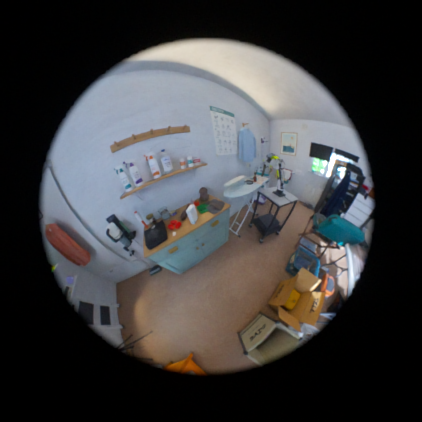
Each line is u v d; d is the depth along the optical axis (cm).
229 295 63.4
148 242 50.2
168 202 84.5
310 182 119.9
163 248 53.1
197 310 51.5
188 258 81.7
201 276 89.9
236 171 129.9
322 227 36.1
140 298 54.4
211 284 79.1
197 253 87.8
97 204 36.1
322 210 85.2
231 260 102.8
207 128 70.1
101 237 43.3
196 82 29.8
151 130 38.9
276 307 28.8
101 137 19.5
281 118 94.1
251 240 122.1
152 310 44.2
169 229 66.7
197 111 53.7
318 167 86.8
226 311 47.3
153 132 44.7
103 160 29.3
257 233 130.0
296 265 53.8
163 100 32.0
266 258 89.8
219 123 73.3
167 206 85.6
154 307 48.6
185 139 65.0
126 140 34.7
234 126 86.1
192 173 86.6
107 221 45.5
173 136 57.3
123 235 52.5
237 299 57.1
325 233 32.9
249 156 118.9
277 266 74.1
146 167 56.9
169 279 86.8
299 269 44.1
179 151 68.0
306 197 140.1
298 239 90.0
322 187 90.4
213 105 56.2
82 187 21.3
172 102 37.1
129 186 47.0
